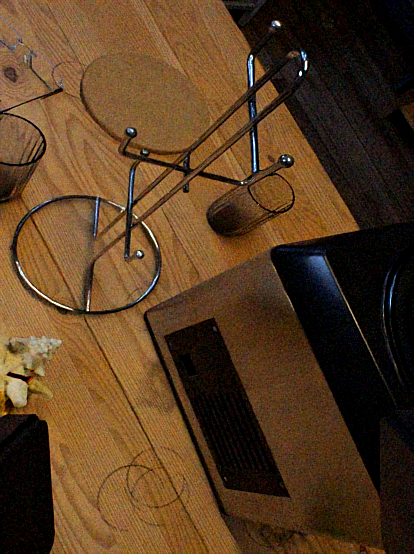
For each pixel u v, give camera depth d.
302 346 0.388
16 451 0.085
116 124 0.657
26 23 0.664
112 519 0.499
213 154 0.355
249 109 0.333
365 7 2.586
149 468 0.532
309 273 0.379
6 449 0.084
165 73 0.729
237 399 0.473
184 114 0.718
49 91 0.643
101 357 0.551
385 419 0.093
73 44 0.687
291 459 0.430
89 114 0.658
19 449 0.086
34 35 0.663
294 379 0.403
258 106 0.814
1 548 0.078
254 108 0.332
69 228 0.588
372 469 0.361
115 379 0.550
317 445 0.400
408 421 0.088
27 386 0.420
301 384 0.398
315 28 2.310
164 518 0.521
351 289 0.375
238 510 0.517
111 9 0.742
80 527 0.483
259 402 0.447
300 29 2.253
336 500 0.397
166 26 0.783
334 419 0.378
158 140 0.680
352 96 2.252
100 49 0.706
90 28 0.711
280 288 0.392
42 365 0.441
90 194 0.617
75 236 0.588
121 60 0.700
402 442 0.084
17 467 0.085
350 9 2.511
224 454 0.514
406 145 2.309
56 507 0.480
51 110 0.634
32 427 0.093
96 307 0.569
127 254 0.458
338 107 2.175
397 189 2.159
